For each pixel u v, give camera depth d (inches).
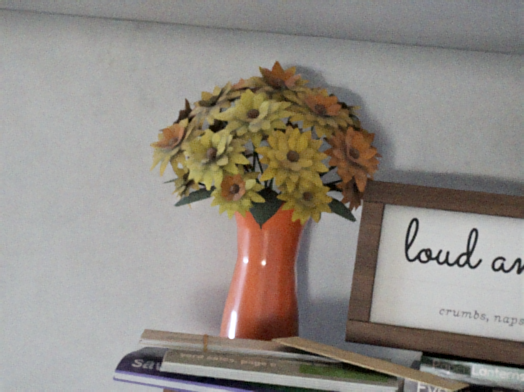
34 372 78.52
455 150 74.66
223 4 61.36
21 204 78.30
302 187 66.86
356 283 67.52
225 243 76.67
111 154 77.44
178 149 68.07
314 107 67.74
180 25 76.62
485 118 74.37
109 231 77.61
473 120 74.46
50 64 77.77
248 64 76.14
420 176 74.98
